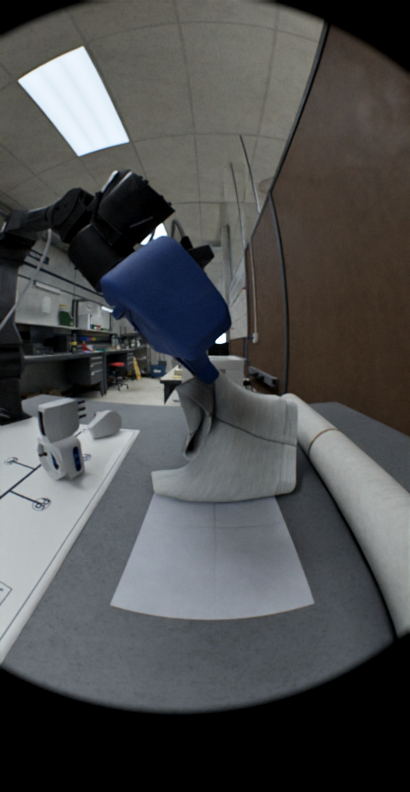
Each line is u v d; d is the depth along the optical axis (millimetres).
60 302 3521
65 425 208
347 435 267
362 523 74
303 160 454
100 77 499
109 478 209
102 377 3885
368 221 281
